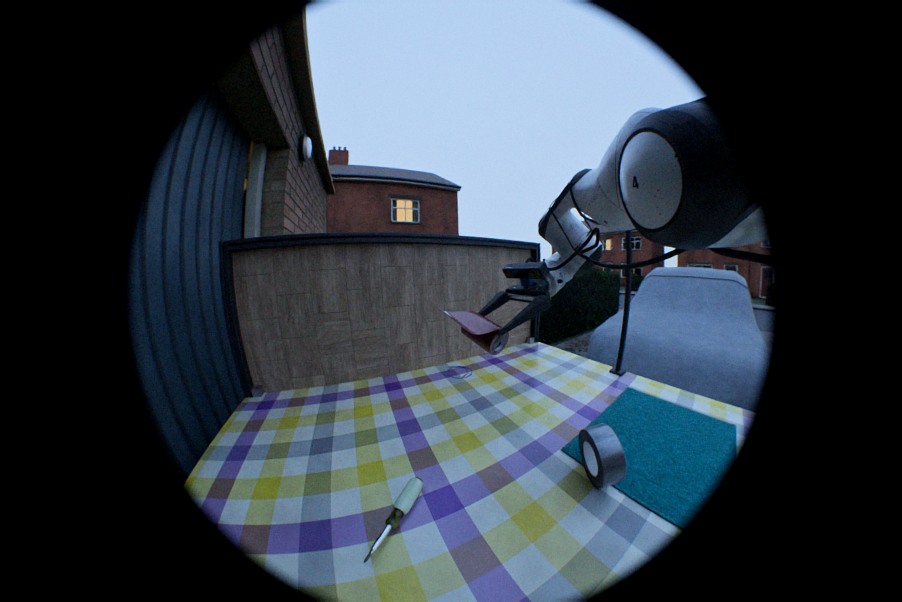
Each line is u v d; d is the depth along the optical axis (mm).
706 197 58
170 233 317
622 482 272
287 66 525
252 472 287
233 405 589
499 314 1112
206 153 410
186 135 273
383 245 807
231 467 274
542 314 3062
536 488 321
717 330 823
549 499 289
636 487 247
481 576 164
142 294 224
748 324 682
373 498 308
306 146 1048
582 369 817
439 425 552
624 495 244
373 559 185
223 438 348
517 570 166
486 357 1045
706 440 259
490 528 249
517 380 791
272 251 617
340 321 762
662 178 77
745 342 578
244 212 803
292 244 620
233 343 546
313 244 674
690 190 64
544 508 272
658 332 1100
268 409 537
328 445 439
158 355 262
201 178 424
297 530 200
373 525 249
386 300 837
